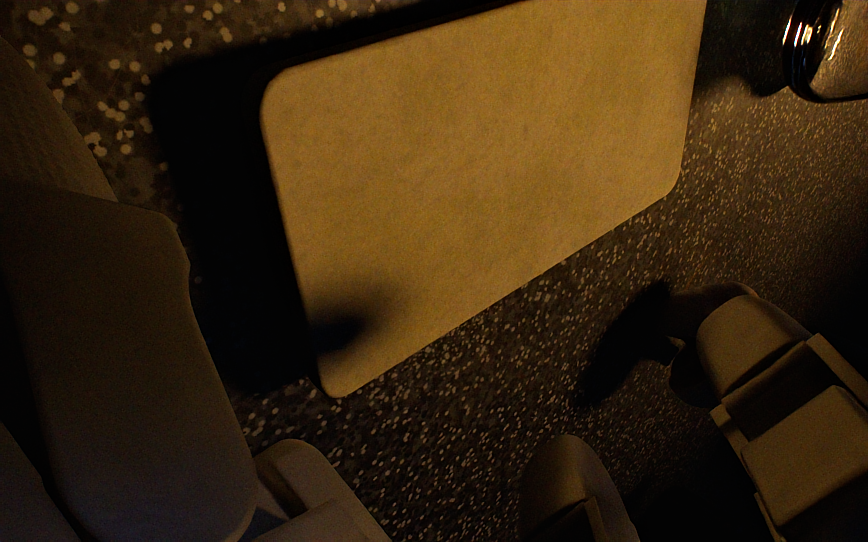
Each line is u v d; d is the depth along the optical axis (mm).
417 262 154
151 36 107
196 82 115
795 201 368
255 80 113
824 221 425
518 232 177
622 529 139
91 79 104
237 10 115
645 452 363
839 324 593
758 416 127
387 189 138
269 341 150
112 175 112
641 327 291
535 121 163
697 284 316
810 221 404
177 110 115
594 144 185
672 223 270
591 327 257
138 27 106
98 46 103
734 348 135
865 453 89
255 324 145
